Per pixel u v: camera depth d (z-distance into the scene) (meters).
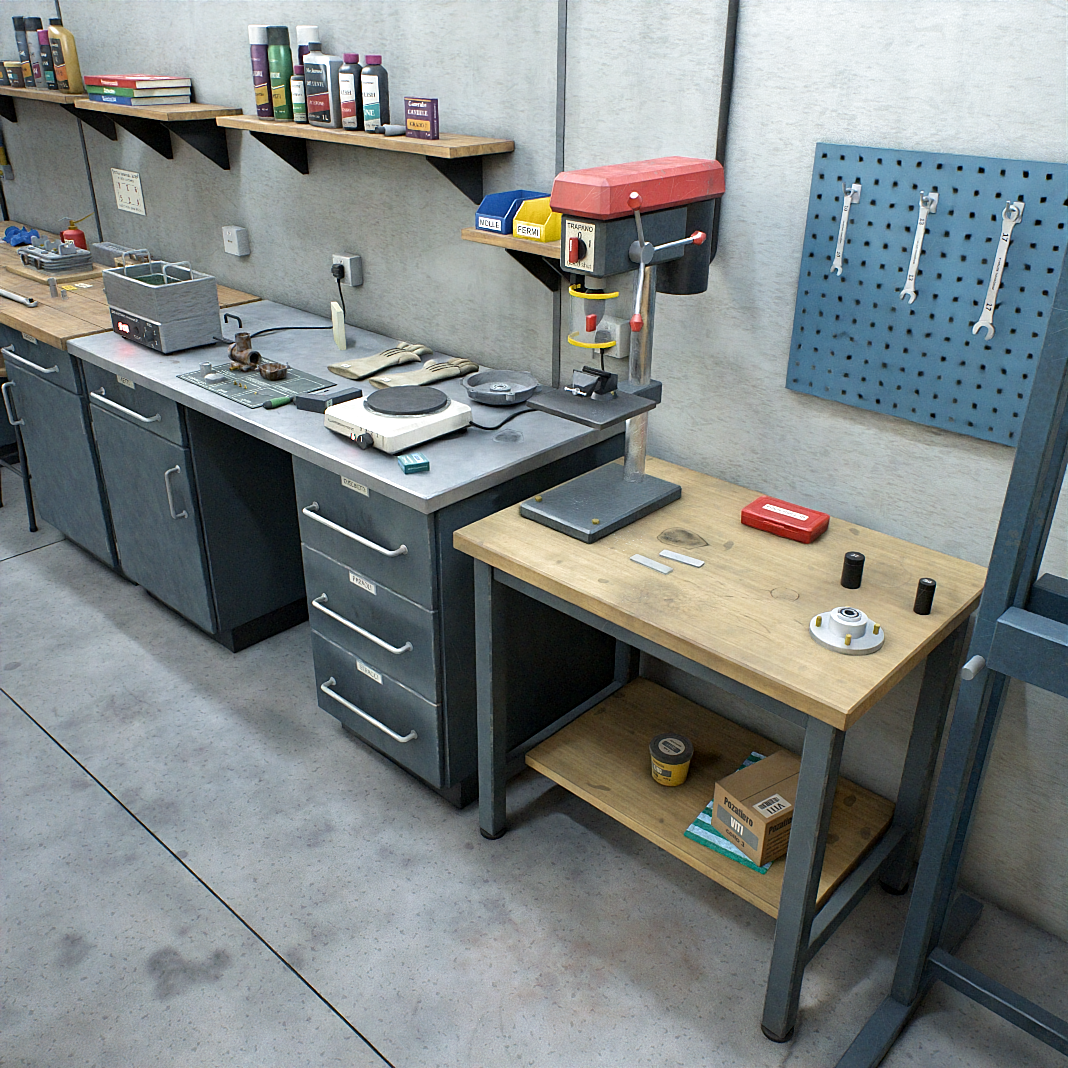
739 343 2.287
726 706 2.677
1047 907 2.226
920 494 2.110
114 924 2.238
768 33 2.013
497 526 2.149
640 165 1.990
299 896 2.310
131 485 3.129
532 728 2.671
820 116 1.996
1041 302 1.818
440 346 2.986
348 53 2.644
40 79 3.767
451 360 2.830
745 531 2.139
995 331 1.887
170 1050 1.970
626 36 2.231
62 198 4.330
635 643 1.918
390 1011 2.048
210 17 3.222
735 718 2.669
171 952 2.172
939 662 2.060
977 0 1.749
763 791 2.155
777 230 2.135
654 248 1.945
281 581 3.202
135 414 2.854
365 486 2.223
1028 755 2.138
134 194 3.900
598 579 1.951
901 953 1.985
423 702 2.393
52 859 2.407
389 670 2.451
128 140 3.808
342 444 2.338
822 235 2.055
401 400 2.377
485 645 2.228
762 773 2.206
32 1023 2.022
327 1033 2.004
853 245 2.018
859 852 2.173
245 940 2.201
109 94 3.334
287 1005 2.059
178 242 3.805
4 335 3.430
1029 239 1.798
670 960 2.163
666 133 2.241
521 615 2.478
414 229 2.898
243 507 3.008
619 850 2.444
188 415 2.780
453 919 2.254
